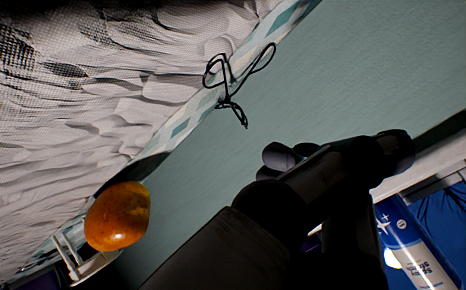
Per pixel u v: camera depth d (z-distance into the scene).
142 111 0.189
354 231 0.079
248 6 0.152
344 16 0.311
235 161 0.431
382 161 0.083
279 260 0.060
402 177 0.282
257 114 0.396
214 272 0.055
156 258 0.592
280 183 0.072
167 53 0.148
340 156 0.080
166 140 0.272
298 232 0.066
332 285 0.061
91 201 0.302
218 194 0.461
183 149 0.491
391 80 0.295
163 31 0.131
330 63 0.328
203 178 0.475
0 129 0.122
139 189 0.275
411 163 0.090
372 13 0.294
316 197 0.072
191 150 0.480
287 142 0.377
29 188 0.188
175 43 0.145
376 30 0.295
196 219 0.501
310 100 0.349
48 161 0.172
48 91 0.120
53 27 0.095
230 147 0.432
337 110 0.333
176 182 0.515
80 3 0.093
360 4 0.299
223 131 0.435
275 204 0.066
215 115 0.439
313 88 0.345
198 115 0.264
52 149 0.163
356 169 0.078
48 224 0.277
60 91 0.125
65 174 0.202
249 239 0.060
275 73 0.370
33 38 0.094
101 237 0.245
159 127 0.229
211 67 0.177
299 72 0.352
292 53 0.353
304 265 0.065
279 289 0.058
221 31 0.159
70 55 0.110
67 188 0.227
